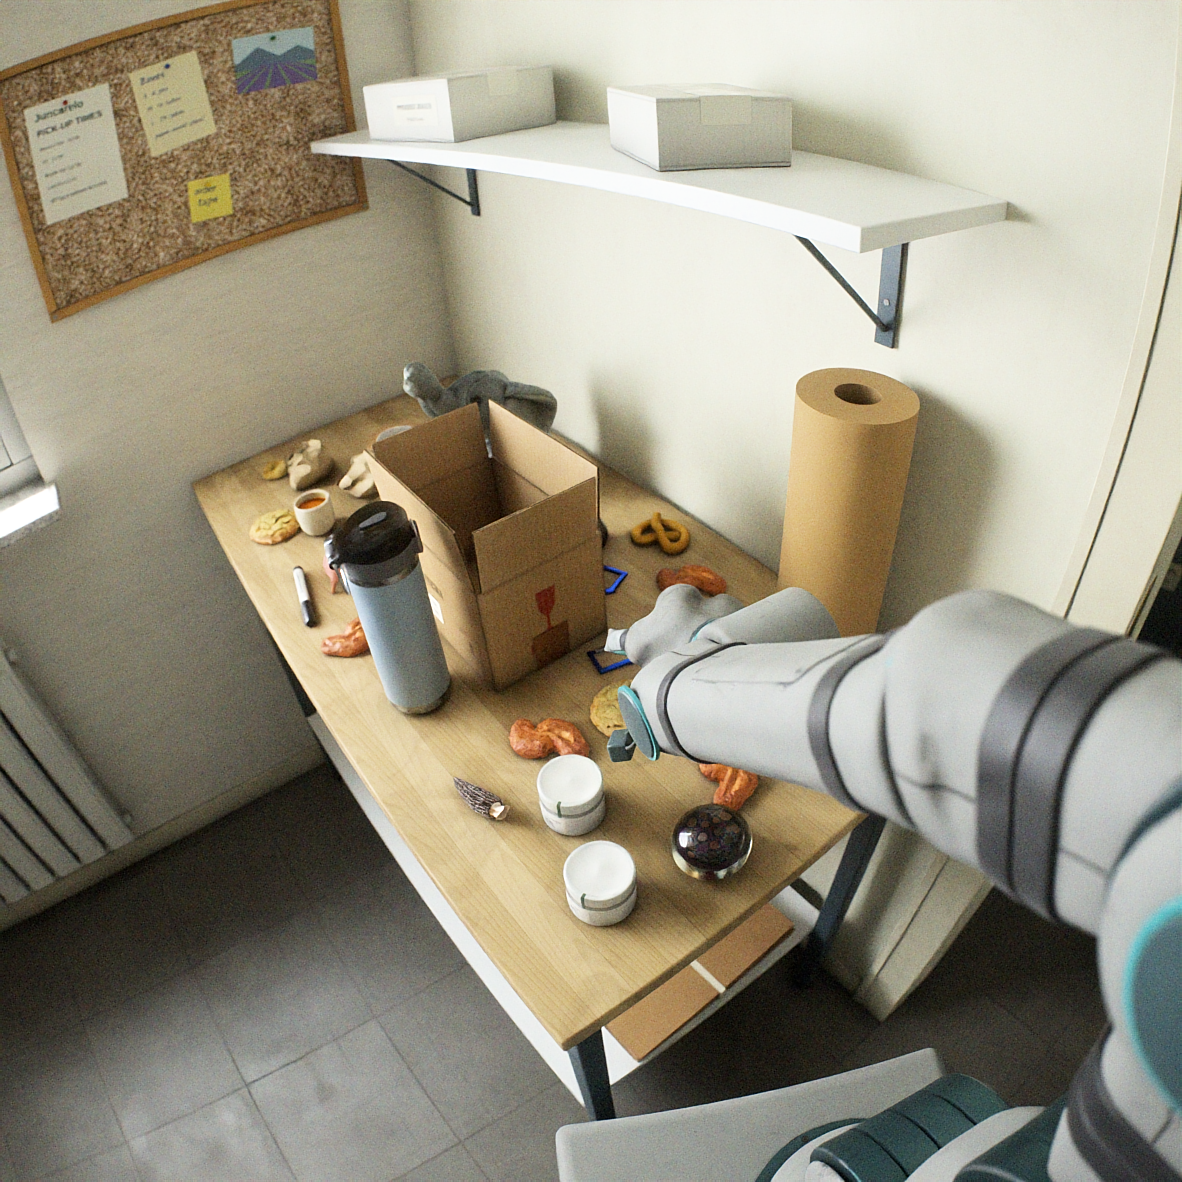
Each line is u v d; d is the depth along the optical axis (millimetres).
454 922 1346
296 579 1113
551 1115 1257
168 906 1629
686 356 1049
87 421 1219
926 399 758
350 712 926
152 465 1343
